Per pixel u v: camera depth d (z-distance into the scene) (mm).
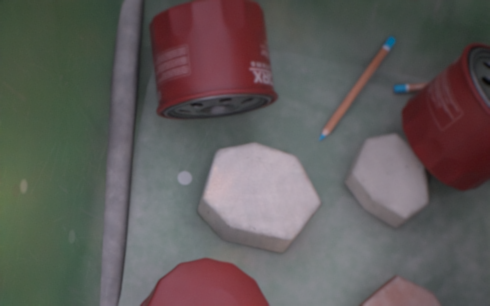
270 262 811
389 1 817
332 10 831
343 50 845
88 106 779
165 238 815
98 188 801
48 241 737
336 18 834
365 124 837
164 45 762
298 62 849
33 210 712
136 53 813
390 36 834
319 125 836
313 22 838
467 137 737
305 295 804
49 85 717
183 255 812
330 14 833
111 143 807
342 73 847
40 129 711
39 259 727
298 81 845
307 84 845
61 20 725
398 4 817
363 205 811
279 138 834
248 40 748
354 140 833
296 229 765
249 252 812
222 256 812
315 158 830
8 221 681
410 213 783
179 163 829
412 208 783
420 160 774
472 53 744
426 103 763
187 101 753
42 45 702
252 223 765
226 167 775
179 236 816
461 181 772
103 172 805
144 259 811
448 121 743
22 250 702
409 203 784
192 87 746
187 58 747
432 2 810
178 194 823
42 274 733
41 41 700
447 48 832
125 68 808
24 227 702
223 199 769
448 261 810
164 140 834
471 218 818
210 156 831
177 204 822
